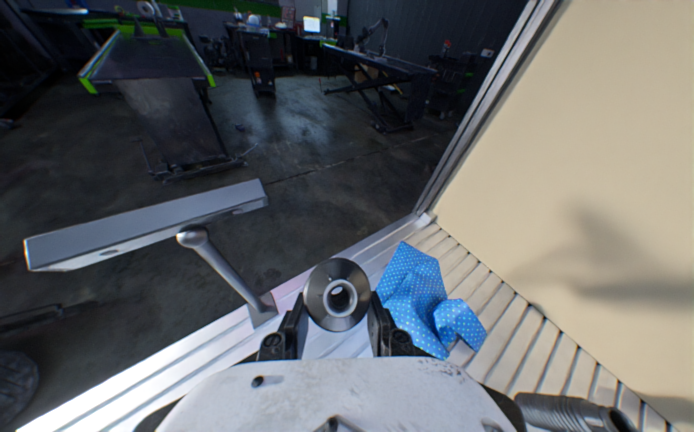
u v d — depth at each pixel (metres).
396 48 4.339
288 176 1.886
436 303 0.490
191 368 0.357
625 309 0.373
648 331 0.358
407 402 0.052
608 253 0.366
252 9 4.346
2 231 1.182
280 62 4.797
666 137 0.276
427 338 0.379
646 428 0.367
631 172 0.312
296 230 1.437
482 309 0.502
